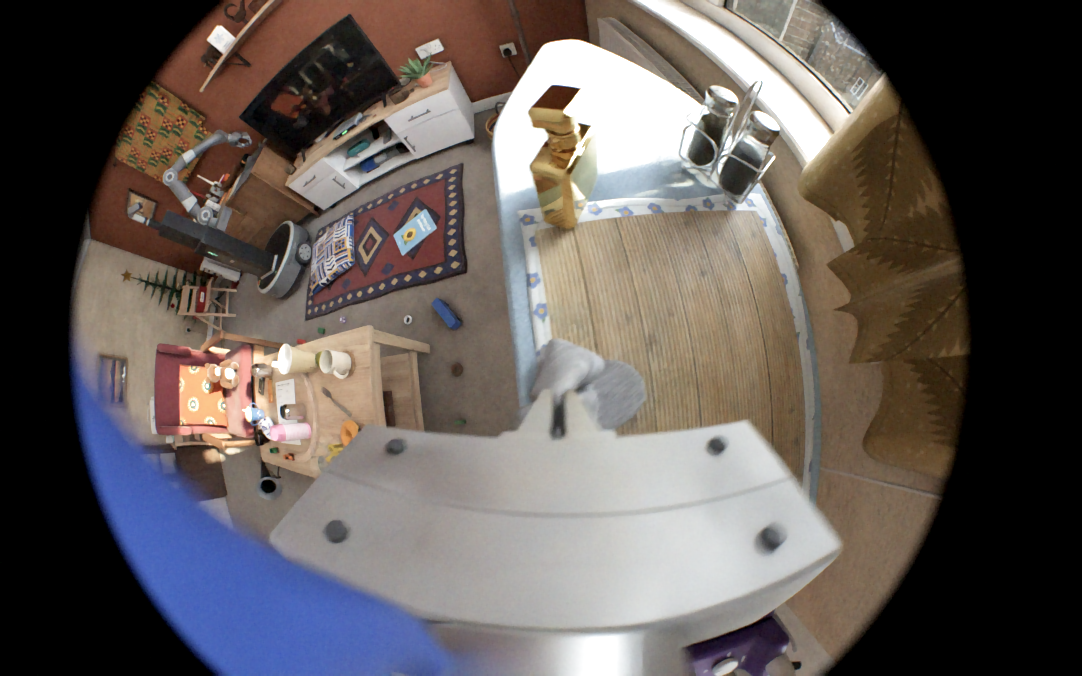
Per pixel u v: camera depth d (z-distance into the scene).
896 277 0.095
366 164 1.455
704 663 0.127
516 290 0.295
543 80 0.345
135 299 0.999
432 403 1.252
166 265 1.449
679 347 0.247
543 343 0.279
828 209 0.191
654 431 0.241
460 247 1.322
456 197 1.384
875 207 0.112
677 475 0.055
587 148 0.208
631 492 0.054
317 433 0.869
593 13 0.675
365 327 0.874
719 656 0.124
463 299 1.288
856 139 0.080
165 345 0.759
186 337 1.842
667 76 0.437
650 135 0.286
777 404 0.207
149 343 1.227
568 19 0.792
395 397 1.136
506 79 1.250
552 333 0.278
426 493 0.057
